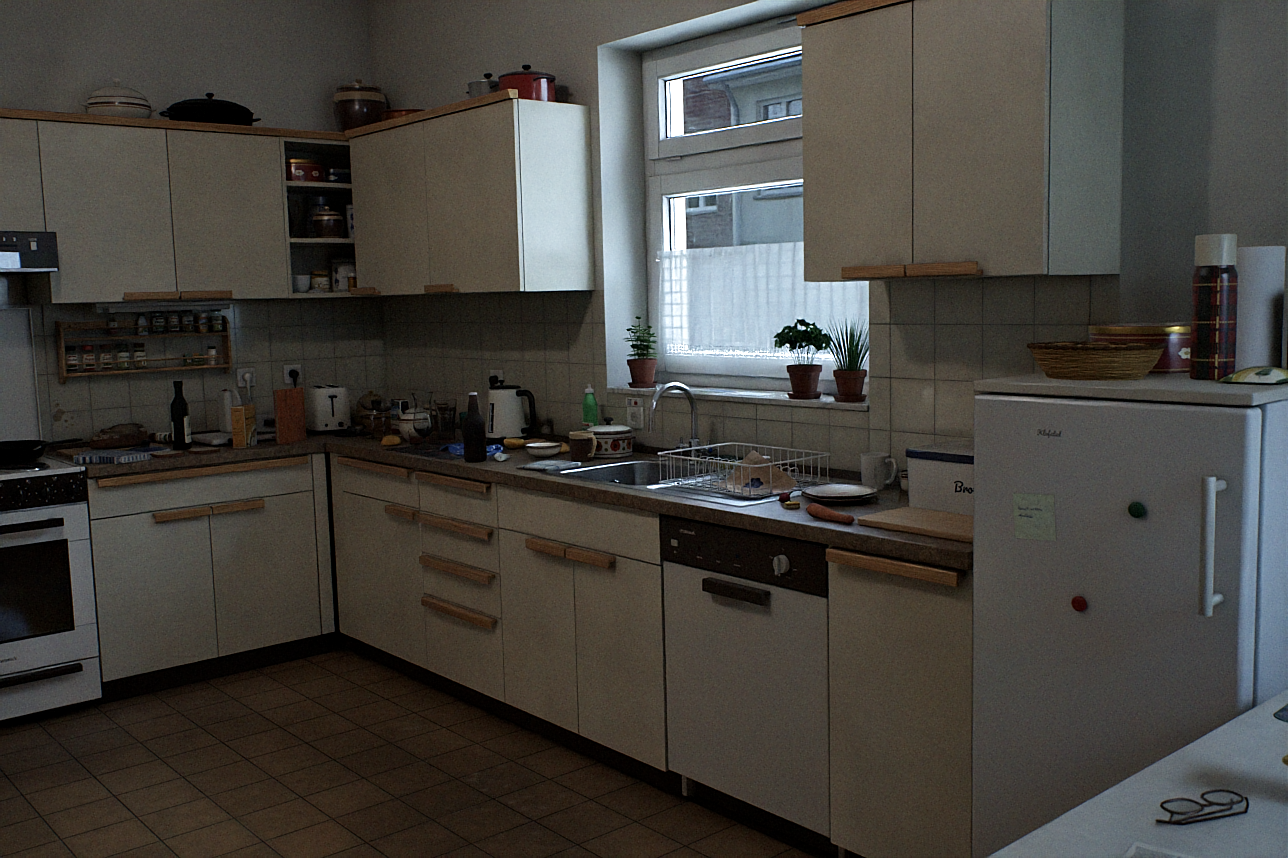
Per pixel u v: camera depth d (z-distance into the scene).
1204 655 2.119
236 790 3.557
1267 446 2.072
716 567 3.117
